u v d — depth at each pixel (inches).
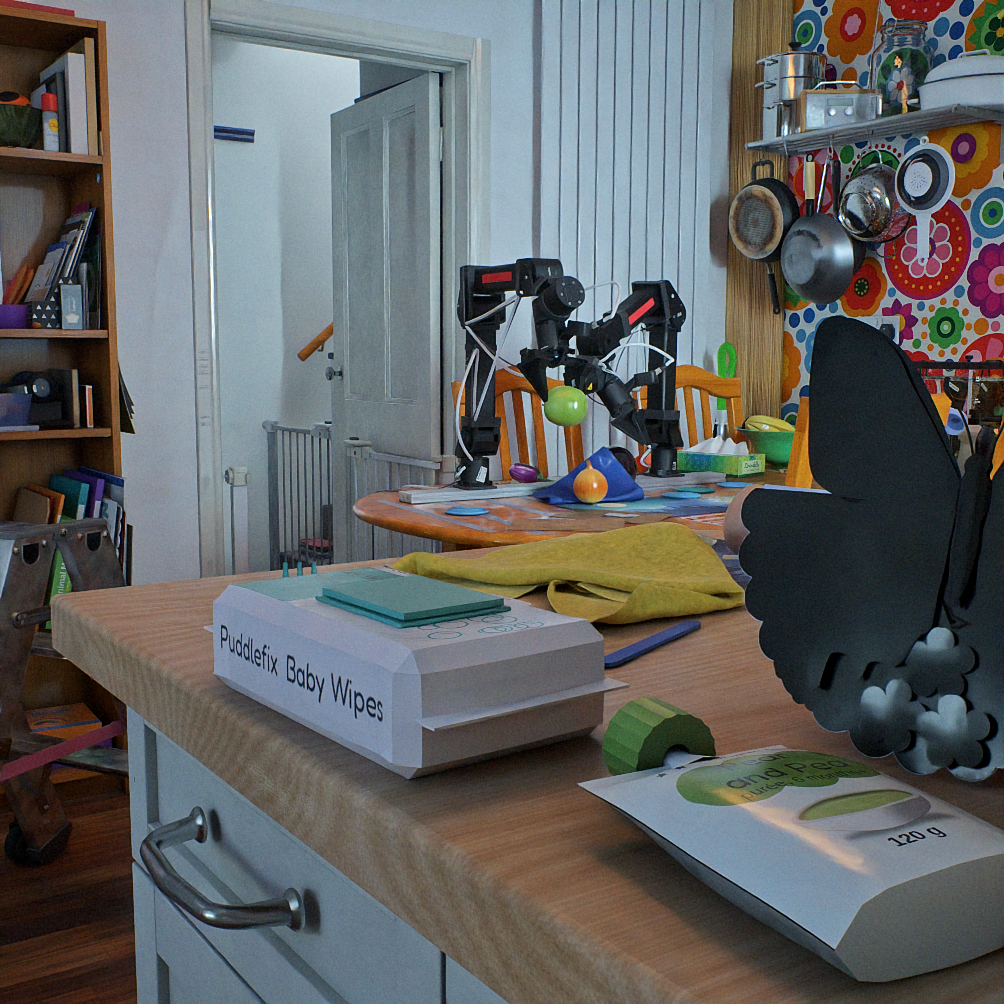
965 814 13.53
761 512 20.88
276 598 21.17
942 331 140.82
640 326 109.85
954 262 138.90
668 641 26.02
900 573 18.74
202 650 25.31
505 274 93.01
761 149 150.38
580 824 16.10
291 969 23.64
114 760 89.65
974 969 12.35
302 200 201.82
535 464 151.49
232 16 123.48
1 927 87.90
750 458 119.08
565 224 146.18
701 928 13.21
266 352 201.04
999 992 11.91
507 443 121.54
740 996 11.83
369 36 132.23
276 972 24.29
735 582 30.62
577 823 16.13
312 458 188.09
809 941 12.19
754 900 12.78
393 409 158.18
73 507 110.12
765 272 160.32
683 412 160.11
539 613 20.02
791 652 19.86
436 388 149.06
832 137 142.11
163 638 26.35
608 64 147.31
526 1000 13.94
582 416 87.09
